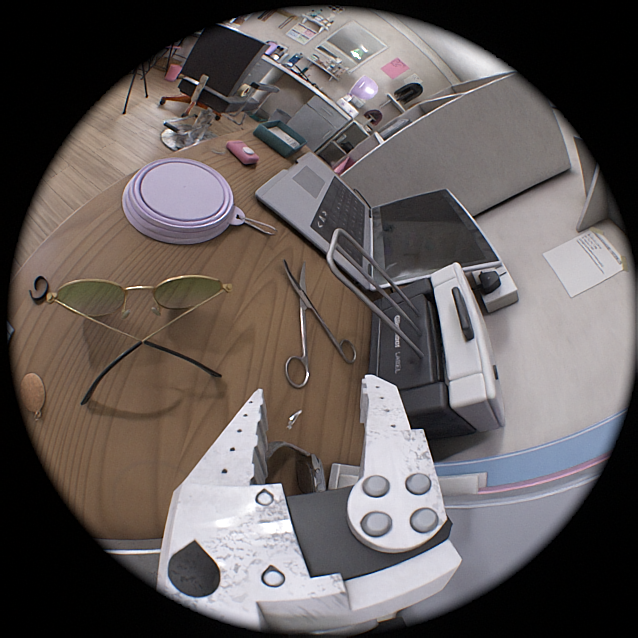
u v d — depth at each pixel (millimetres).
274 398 177
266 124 311
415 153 457
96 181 520
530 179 365
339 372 245
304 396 200
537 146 268
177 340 136
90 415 71
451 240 313
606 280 161
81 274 87
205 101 704
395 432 55
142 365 111
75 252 83
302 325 225
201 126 902
